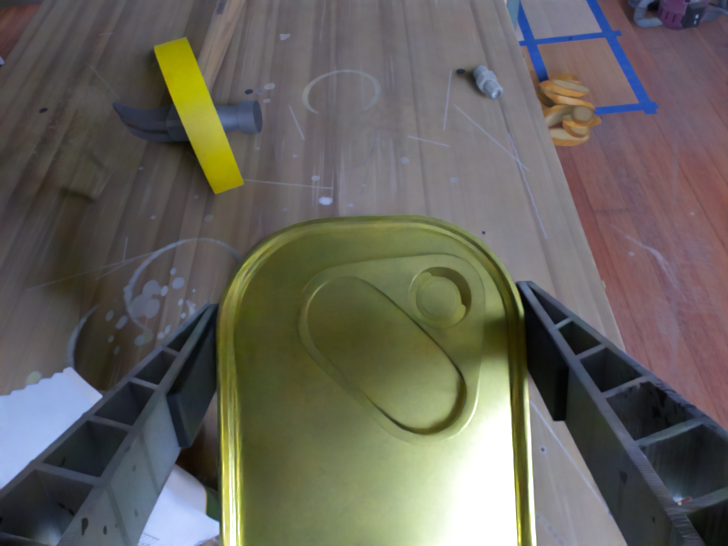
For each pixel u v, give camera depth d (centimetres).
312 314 10.4
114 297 40.4
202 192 46.4
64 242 44.3
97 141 51.9
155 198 46.4
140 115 49.7
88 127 53.3
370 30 59.4
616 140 161.2
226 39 57.7
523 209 42.0
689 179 149.4
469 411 10.1
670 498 5.8
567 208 41.7
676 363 118.1
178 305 39.5
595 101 172.7
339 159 47.3
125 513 7.0
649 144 158.9
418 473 10.2
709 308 125.4
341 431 10.3
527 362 10.1
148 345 37.6
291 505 10.3
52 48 62.9
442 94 51.5
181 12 65.4
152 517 21.0
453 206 42.8
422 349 10.3
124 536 7.0
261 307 10.5
